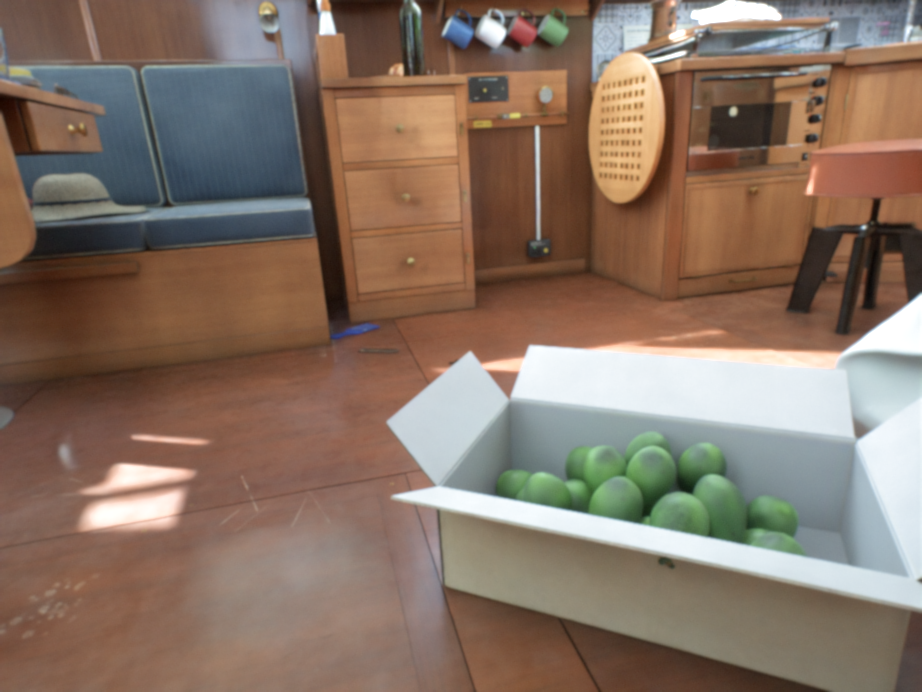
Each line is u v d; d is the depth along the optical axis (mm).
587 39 2425
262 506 1033
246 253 1756
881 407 916
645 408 942
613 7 2413
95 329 1717
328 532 951
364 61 2243
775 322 1857
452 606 783
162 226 1683
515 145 2479
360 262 2066
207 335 1799
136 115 1924
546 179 2556
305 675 694
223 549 926
